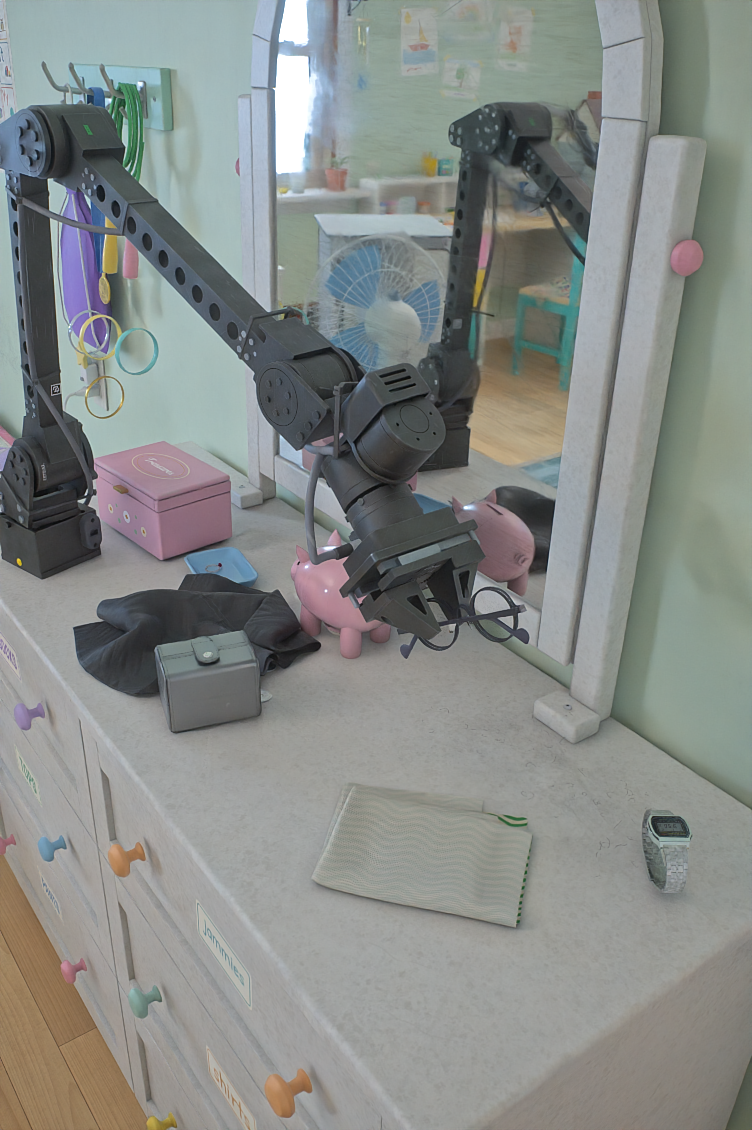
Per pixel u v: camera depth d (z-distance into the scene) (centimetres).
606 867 83.3
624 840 86.2
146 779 91.7
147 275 173.4
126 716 100.2
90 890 127.6
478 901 77.8
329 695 104.5
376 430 74.6
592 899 80.1
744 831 87.6
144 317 179.1
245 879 81.0
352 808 87.2
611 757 96.5
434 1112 63.3
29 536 123.1
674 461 90.3
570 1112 74.3
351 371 82.3
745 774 92.8
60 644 111.8
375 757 95.6
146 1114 133.3
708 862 84.1
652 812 81.9
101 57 166.5
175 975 101.2
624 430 87.3
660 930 77.3
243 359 85.1
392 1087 64.8
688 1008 80.6
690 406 87.3
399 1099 64.1
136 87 154.8
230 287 86.3
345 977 72.6
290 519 143.1
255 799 89.7
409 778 93.0
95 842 114.7
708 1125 99.1
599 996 71.7
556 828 87.4
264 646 108.8
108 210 92.3
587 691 99.9
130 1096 147.1
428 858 82.6
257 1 125.1
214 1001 92.2
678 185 76.4
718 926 77.8
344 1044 67.7
